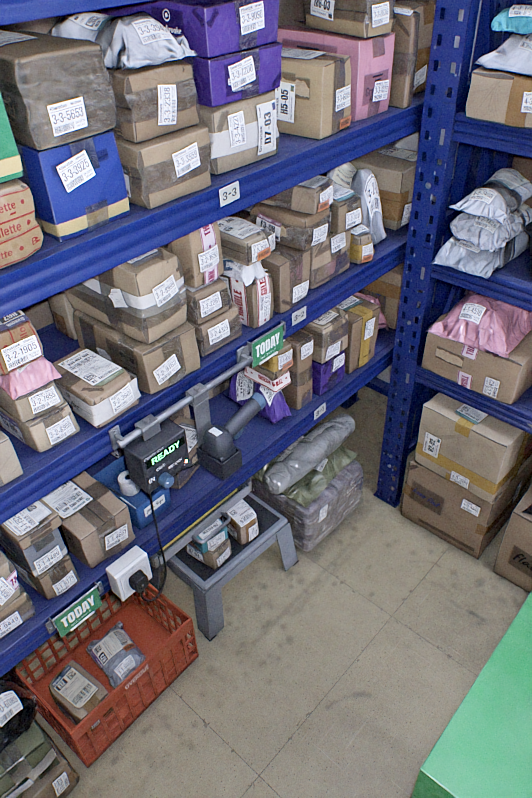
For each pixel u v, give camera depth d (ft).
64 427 3.686
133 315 3.813
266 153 4.039
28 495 3.601
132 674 5.288
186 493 4.974
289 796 5.137
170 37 3.239
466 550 6.912
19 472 3.521
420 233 5.429
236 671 5.966
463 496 6.519
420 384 6.841
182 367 4.147
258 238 4.188
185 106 3.399
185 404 4.143
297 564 6.884
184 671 5.979
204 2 3.334
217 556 5.914
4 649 3.989
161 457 3.981
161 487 4.839
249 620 6.375
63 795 5.108
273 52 3.692
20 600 4.004
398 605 6.462
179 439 4.045
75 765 5.362
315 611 6.434
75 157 3.022
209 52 3.376
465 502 6.519
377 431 8.510
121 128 3.306
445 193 5.157
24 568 4.164
